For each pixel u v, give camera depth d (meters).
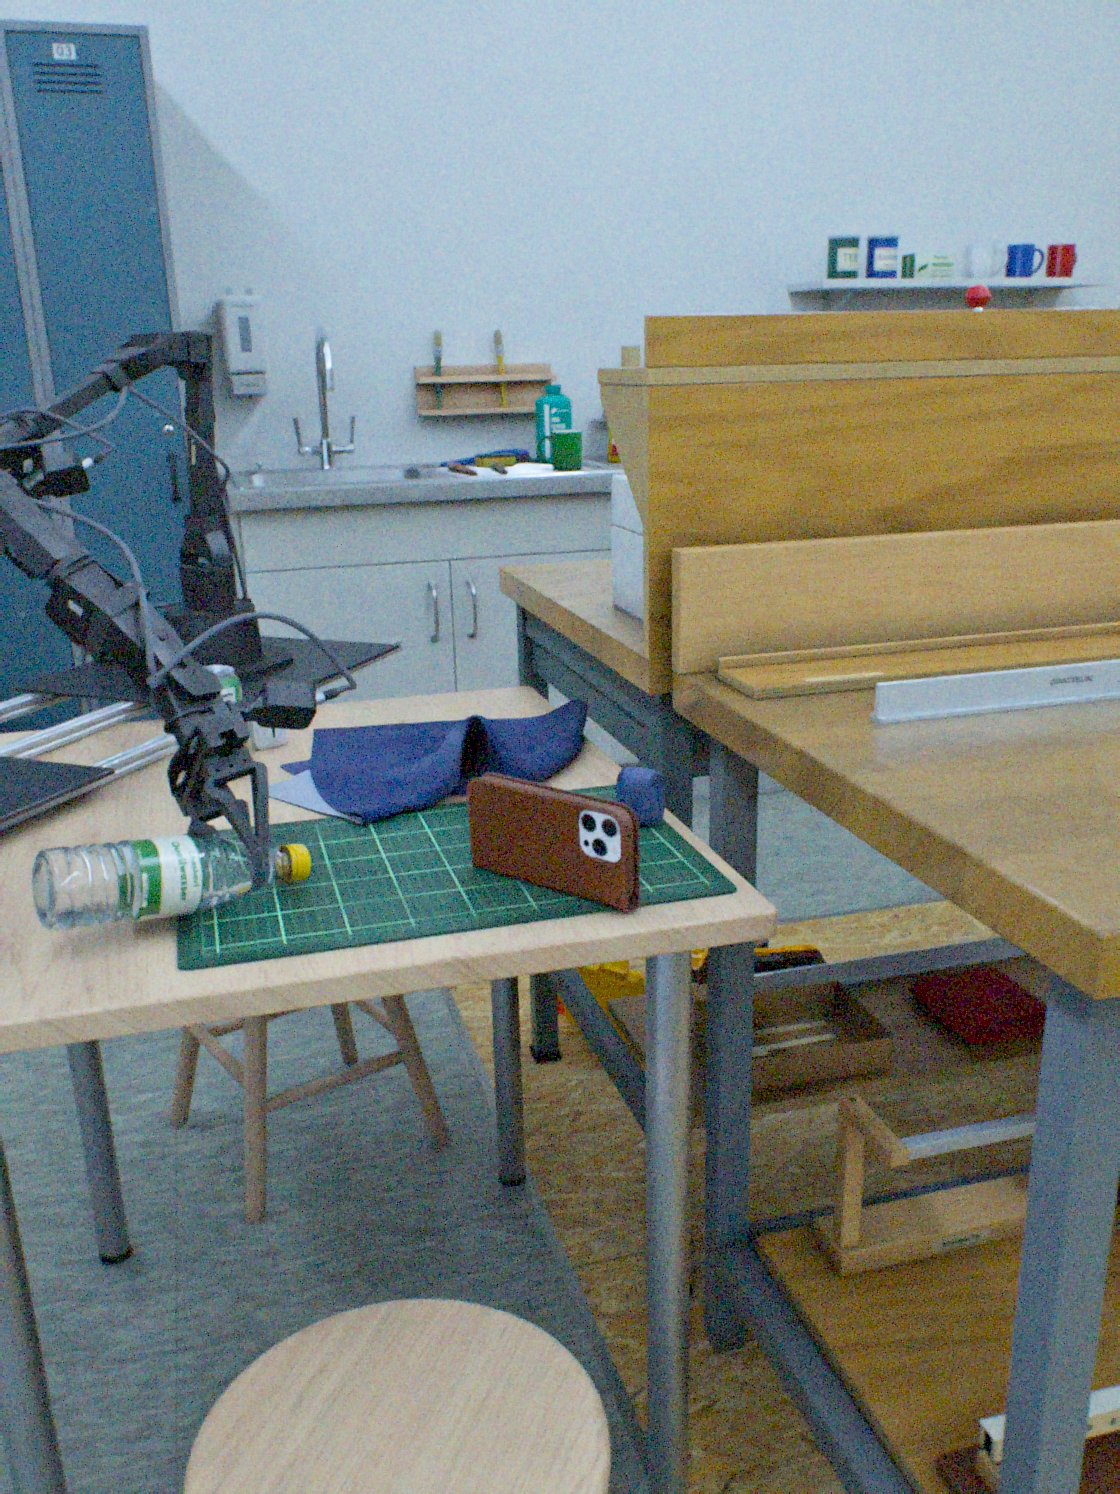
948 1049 1.745
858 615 1.383
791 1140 1.990
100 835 1.238
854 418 1.359
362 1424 0.914
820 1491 1.376
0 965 0.972
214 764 1.041
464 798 1.318
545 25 3.323
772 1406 1.489
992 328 1.373
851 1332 1.353
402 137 3.307
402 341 3.452
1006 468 1.426
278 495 2.881
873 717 1.163
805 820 3.349
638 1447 1.437
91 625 1.101
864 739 1.107
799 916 2.780
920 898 2.856
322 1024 2.373
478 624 3.137
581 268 3.526
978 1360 1.311
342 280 3.366
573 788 1.341
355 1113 2.090
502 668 3.187
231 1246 1.781
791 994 1.823
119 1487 1.402
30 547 1.085
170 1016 0.919
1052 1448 0.910
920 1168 1.915
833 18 3.518
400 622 3.082
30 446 1.571
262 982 0.936
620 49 3.390
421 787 1.289
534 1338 0.987
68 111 2.659
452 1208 1.850
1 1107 2.130
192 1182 1.923
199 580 1.756
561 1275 1.709
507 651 3.178
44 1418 1.051
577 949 0.995
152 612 1.109
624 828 1.006
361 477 3.381
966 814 0.923
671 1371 1.214
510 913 1.036
